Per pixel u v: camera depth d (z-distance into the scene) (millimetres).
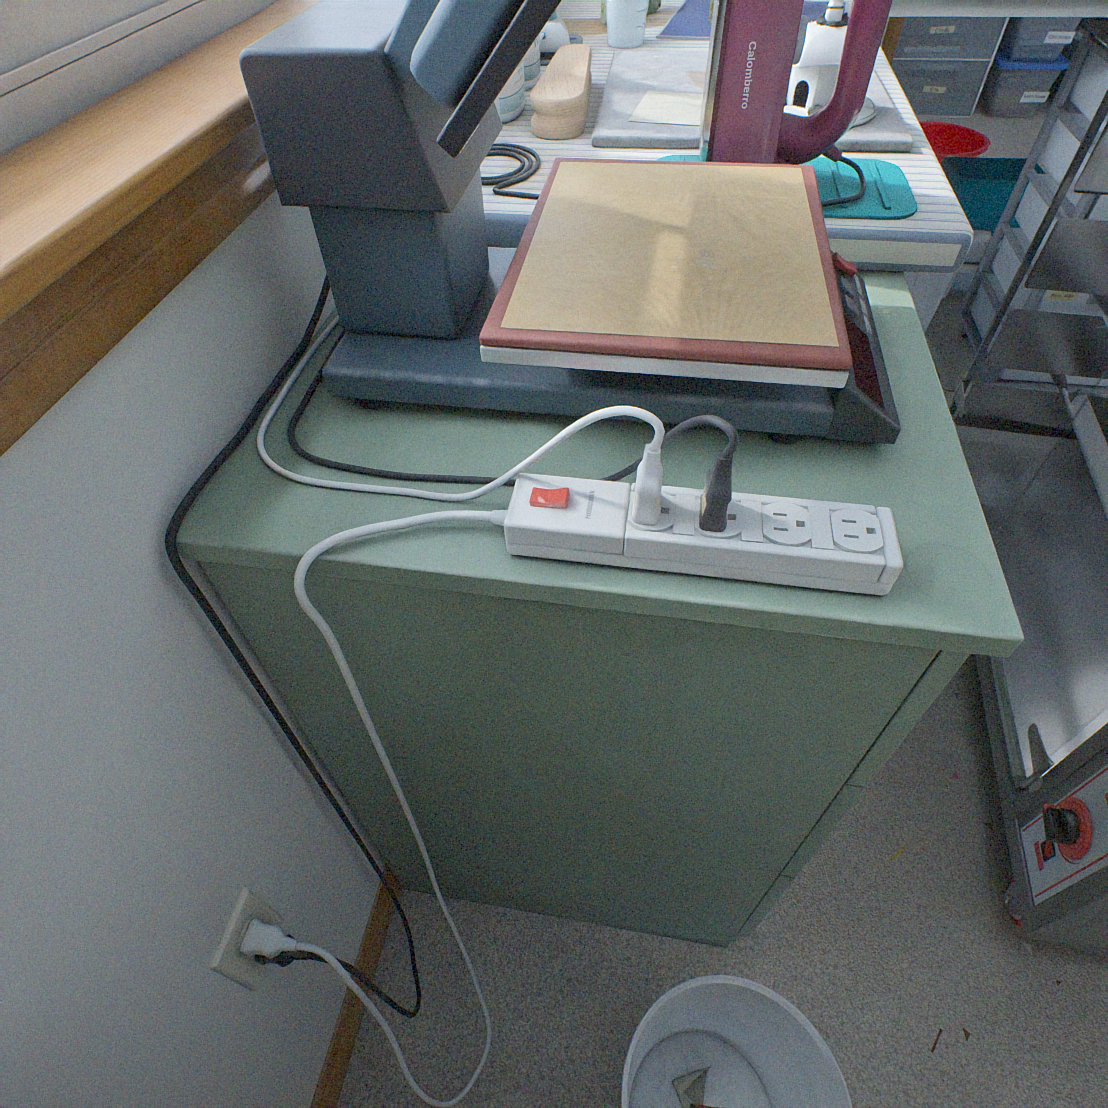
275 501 502
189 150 417
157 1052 558
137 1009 528
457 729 653
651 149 803
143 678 494
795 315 446
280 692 660
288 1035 800
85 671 440
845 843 1159
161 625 506
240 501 503
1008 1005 1004
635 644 499
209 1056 636
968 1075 953
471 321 578
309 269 657
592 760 653
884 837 1163
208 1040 631
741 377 433
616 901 979
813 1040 772
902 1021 995
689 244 515
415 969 1052
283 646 591
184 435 508
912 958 1046
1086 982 1019
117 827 484
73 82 451
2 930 400
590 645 510
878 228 660
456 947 1075
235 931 646
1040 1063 959
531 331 445
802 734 552
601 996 1027
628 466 468
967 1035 982
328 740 726
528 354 448
